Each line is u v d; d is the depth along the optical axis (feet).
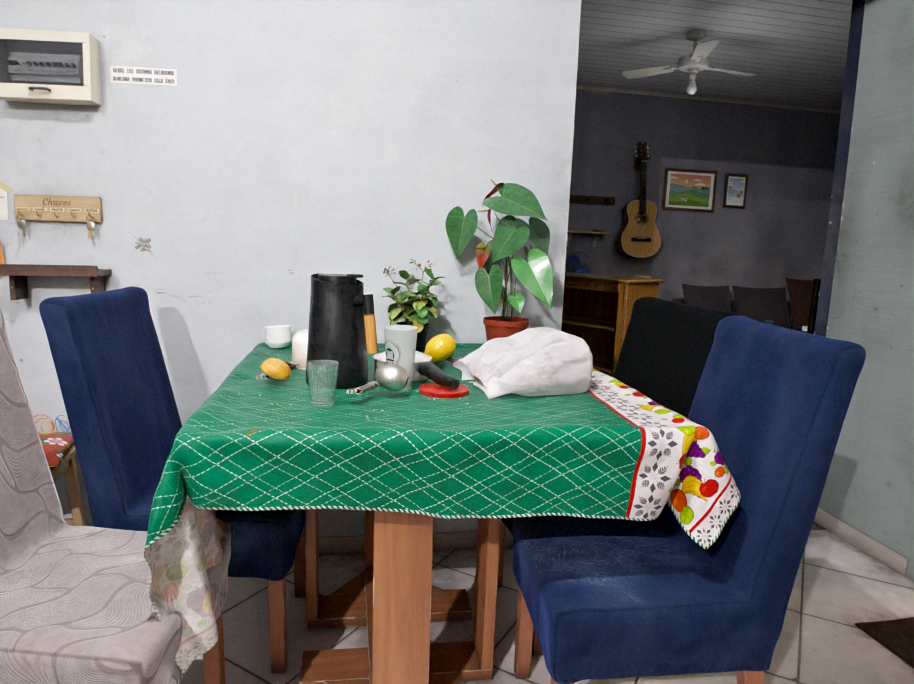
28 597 3.623
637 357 6.478
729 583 4.106
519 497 3.856
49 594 3.666
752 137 17.745
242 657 5.426
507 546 7.641
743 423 4.393
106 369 4.931
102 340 4.955
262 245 6.606
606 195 17.386
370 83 6.487
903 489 7.189
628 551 4.488
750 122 17.657
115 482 4.770
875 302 7.633
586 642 3.848
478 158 6.792
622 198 17.471
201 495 3.502
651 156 17.388
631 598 3.913
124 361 5.249
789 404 3.956
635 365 6.481
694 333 5.679
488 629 5.138
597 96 16.866
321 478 3.625
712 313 5.488
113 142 6.207
